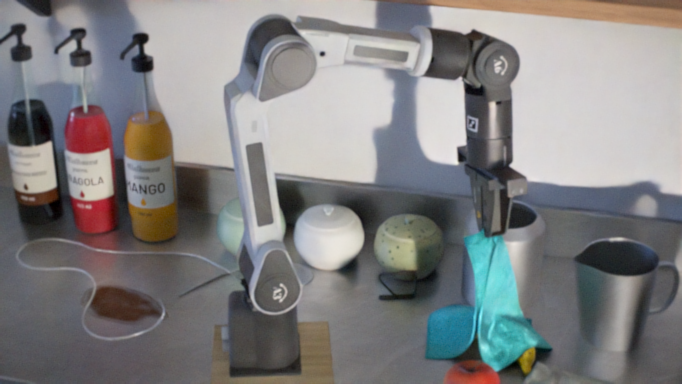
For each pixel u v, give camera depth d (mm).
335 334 1542
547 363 1479
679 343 1515
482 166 1387
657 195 1652
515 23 1593
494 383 1371
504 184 1368
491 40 1340
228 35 1713
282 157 1782
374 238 1675
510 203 1400
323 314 1585
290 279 1373
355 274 1678
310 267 1696
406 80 1673
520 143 1671
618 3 1341
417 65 1320
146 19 1736
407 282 1659
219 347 1485
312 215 1682
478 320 1459
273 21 1300
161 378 1452
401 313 1587
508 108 1370
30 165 1752
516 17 1589
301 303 1609
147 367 1473
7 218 1827
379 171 1750
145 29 1744
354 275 1676
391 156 1734
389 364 1480
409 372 1465
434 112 1684
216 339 1501
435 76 1339
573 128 1640
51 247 1746
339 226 1659
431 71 1327
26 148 1739
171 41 1741
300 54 1249
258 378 1426
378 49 1300
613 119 1618
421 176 1736
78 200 1756
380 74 1679
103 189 1750
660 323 1559
